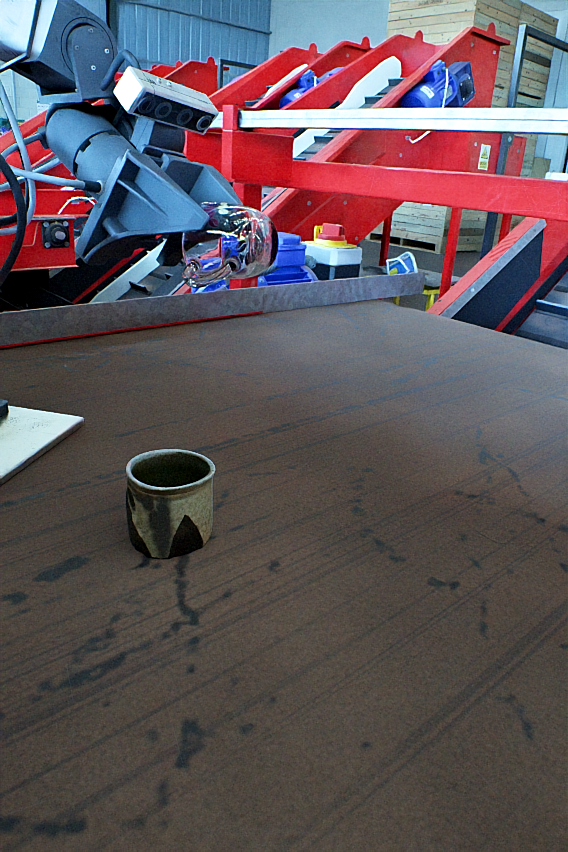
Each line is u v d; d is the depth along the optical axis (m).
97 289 3.156
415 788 0.269
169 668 0.326
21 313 0.813
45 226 2.427
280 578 0.404
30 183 0.530
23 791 0.254
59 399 0.665
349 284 1.220
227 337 0.939
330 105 3.746
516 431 0.668
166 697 0.308
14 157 5.392
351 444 0.608
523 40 3.466
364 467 0.563
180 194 0.454
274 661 0.336
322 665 0.335
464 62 3.457
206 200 0.529
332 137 3.439
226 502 0.489
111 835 0.240
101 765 0.269
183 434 0.603
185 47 14.793
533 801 0.266
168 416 0.641
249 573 0.407
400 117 0.621
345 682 0.325
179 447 0.575
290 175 0.893
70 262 2.560
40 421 0.587
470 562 0.435
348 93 3.806
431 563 0.431
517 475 0.568
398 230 10.065
